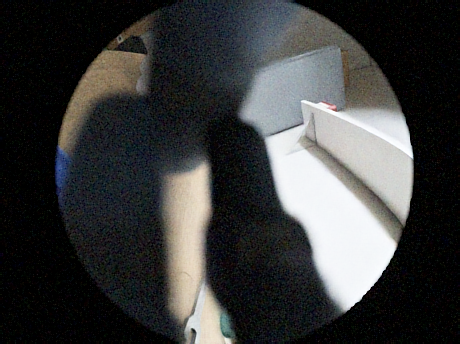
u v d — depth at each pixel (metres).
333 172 0.643
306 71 0.892
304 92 0.961
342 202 0.521
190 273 0.201
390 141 0.357
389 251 0.338
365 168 0.500
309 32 1.568
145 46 1.477
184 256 0.204
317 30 1.551
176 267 0.180
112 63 0.180
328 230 0.467
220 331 0.203
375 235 0.393
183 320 0.150
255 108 0.997
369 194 0.499
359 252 0.381
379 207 0.448
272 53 1.689
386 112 0.824
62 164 0.074
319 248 0.437
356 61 1.745
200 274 0.223
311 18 1.471
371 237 0.395
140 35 1.410
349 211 0.485
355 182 0.560
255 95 0.953
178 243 0.203
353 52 1.680
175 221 0.215
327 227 0.476
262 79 0.905
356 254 0.381
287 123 1.068
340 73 0.902
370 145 0.439
